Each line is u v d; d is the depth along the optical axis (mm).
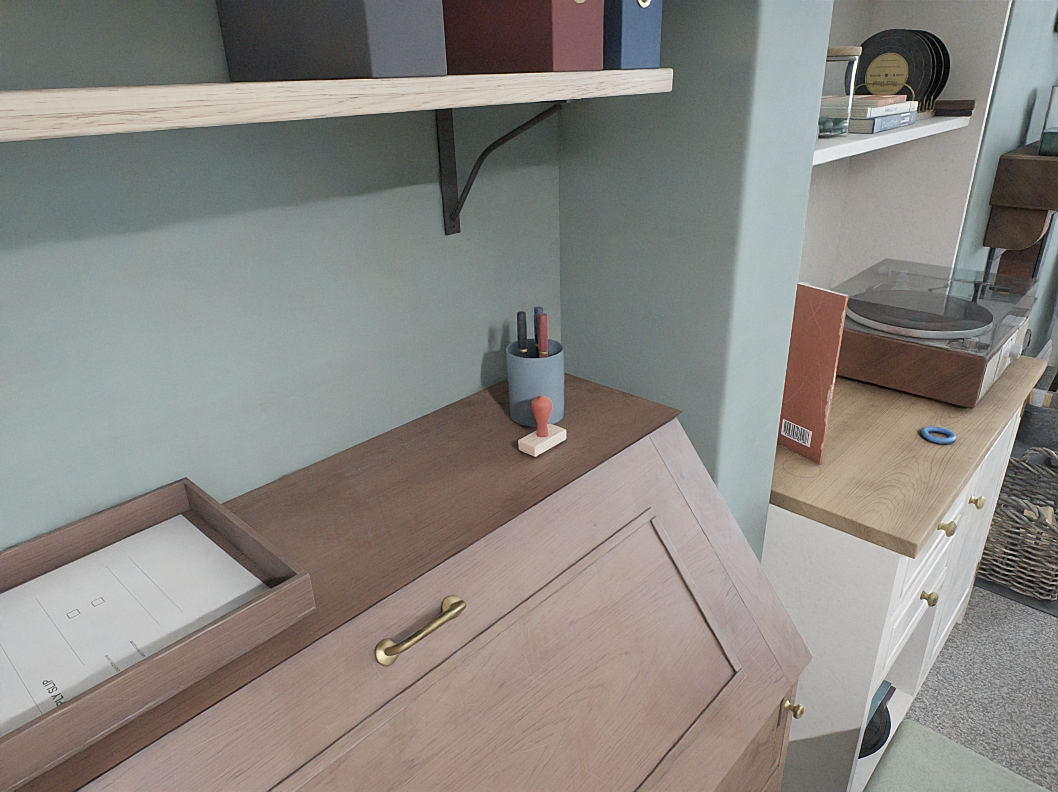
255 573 649
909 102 1388
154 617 598
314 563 668
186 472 750
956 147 1658
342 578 647
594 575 769
